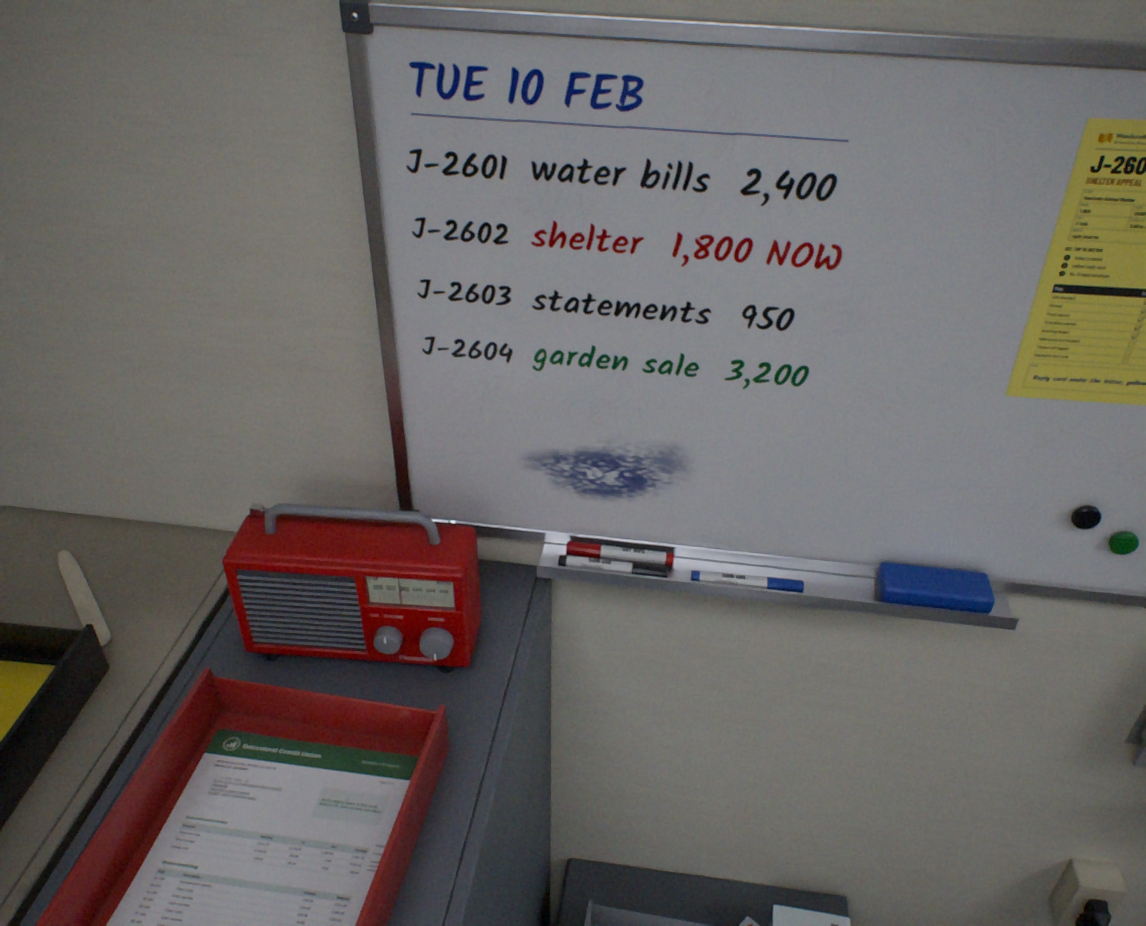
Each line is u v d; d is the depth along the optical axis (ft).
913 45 2.677
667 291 3.224
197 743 3.221
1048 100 2.728
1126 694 4.054
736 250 3.108
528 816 4.129
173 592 3.866
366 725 3.276
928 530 3.653
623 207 3.076
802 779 4.658
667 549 3.859
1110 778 4.366
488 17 2.783
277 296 3.479
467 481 3.814
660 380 3.428
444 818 3.071
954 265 3.042
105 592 3.855
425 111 2.981
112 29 2.999
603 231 3.130
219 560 4.028
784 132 2.875
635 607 4.140
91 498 4.197
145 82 3.083
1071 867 4.715
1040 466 3.425
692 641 4.213
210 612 3.794
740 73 2.795
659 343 3.342
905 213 2.967
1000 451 3.411
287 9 2.894
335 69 2.979
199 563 4.010
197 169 3.234
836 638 4.089
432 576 3.279
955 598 3.586
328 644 3.516
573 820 5.106
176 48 3.007
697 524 3.785
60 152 3.264
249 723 3.323
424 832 3.029
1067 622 3.870
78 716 3.355
